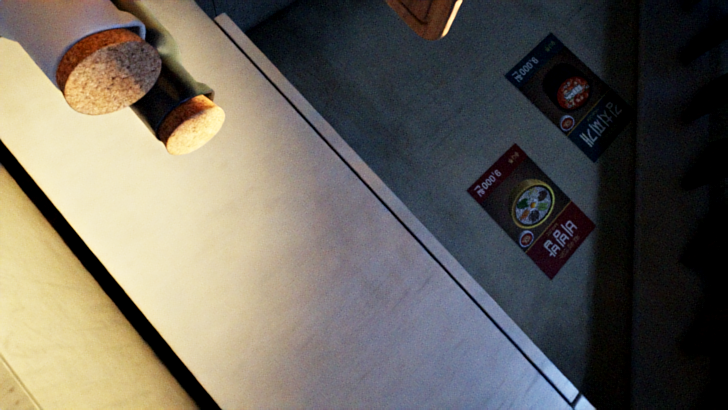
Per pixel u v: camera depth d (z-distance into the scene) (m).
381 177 1.811
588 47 2.253
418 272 1.060
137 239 0.965
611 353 1.759
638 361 1.725
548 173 1.970
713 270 1.972
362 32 2.020
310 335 0.970
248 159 1.069
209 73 1.121
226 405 0.898
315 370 0.950
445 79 2.024
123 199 0.986
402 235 1.082
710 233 1.891
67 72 0.180
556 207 1.919
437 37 0.255
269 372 0.932
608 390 1.710
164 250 0.968
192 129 0.283
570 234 1.890
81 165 0.992
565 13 2.298
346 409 0.937
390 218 1.090
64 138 1.003
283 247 1.019
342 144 1.132
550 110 2.078
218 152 1.061
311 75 1.900
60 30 0.182
